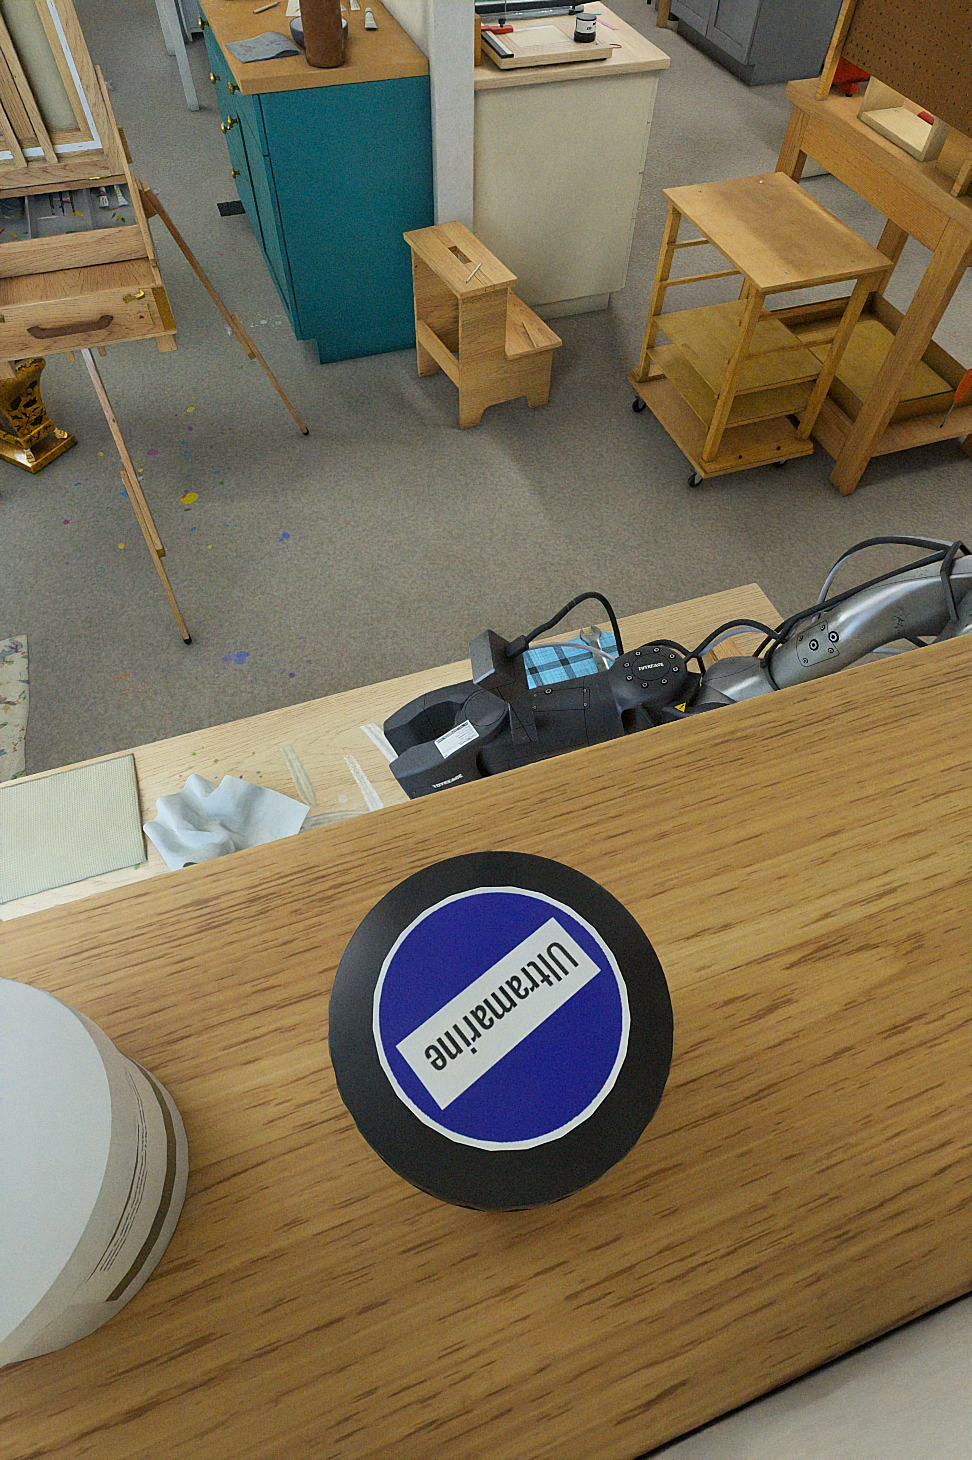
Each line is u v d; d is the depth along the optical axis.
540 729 0.702
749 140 4.096
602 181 2.778
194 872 0.282
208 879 0.281
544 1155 0.173
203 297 3.176
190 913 0.274
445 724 0.752
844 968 0.268
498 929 0.200
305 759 0.962
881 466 2.689
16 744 2.016
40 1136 0.173
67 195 2.032
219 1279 0.217
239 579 2.345
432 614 2.286
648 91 2.598
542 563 2.406
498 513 2.523
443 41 2.250
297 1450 0.199
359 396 2.842
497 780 0.305
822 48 4.460
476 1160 0.172
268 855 0.286
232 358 2.953
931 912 0.280
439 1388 0.206
